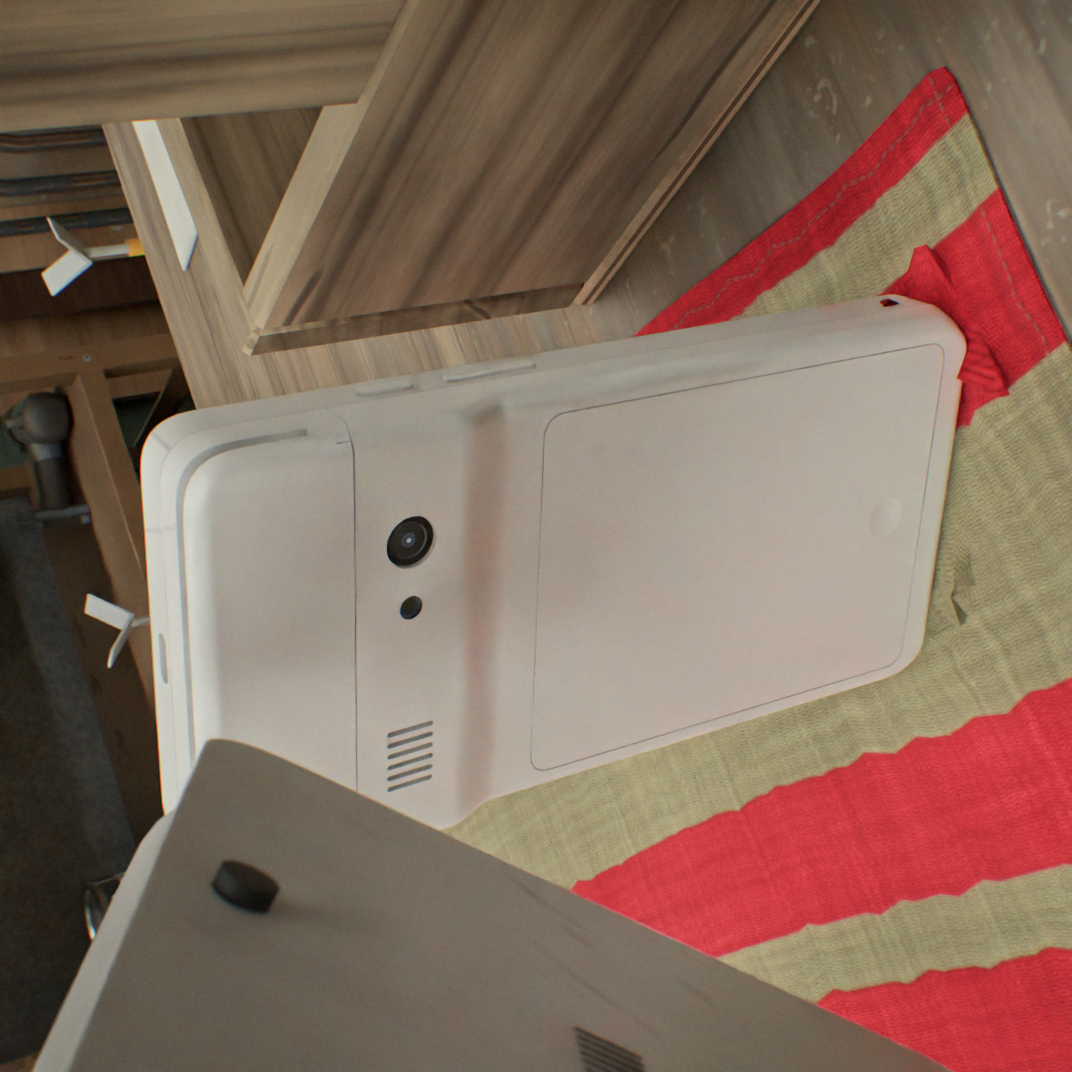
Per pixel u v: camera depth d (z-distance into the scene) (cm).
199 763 14.0
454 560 29.3
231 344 69.4
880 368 33.5
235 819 13.0
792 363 32.2
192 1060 8.8
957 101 33.9
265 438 27.2
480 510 29.4
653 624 32.9
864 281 37.0
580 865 53.1
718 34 36.1
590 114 37.1
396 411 28.3
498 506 29.9
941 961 39.5
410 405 28.6
